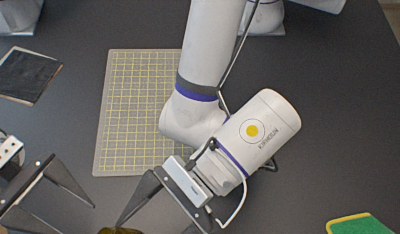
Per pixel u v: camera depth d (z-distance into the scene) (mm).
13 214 608
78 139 961
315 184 918
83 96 1041
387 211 886
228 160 585
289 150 970
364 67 1151
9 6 1102
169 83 1077
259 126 594
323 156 964
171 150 952
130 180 903
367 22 1272
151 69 1105
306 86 1097
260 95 624
